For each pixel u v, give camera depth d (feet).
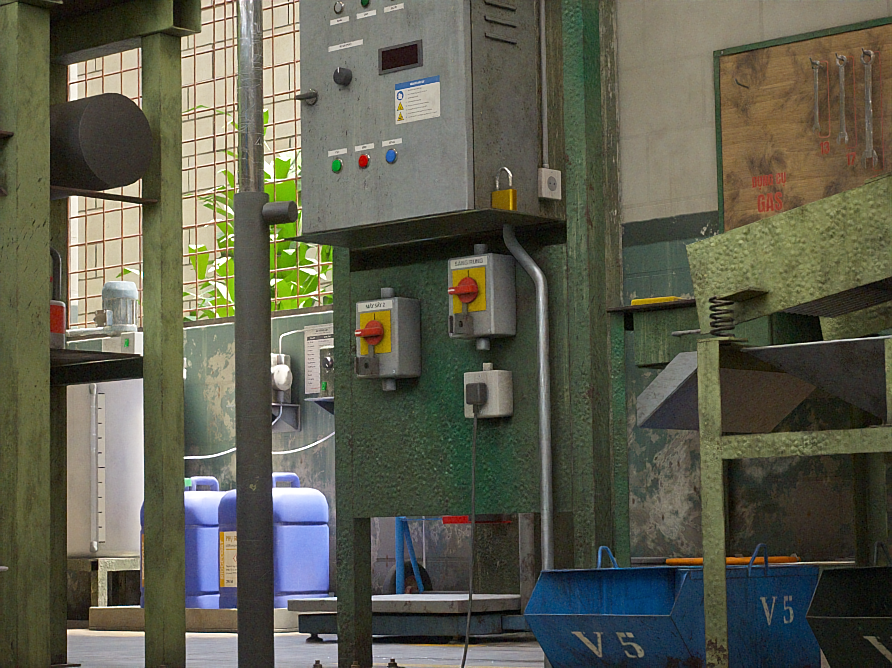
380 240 14.136
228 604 21.836
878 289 10.915
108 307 24.518
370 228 13.593
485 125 13.190
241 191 7.698
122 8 15.336
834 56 19.596
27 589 13.895
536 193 13.496
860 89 19.399
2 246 14.139
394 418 14.189
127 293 24.503
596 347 13.204
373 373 13.943
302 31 14.025
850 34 19.499
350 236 13.928
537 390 13.416
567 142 13.372
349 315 14.510
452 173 13.105
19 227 14.064
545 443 13.211
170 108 15.127
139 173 14.748
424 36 13.320
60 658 15.636
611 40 21.289
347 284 14.539
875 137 19.270
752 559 11.804
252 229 7.654
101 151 14.522
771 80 20.024
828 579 10.917
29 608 13.895
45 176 14.248
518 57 13.468
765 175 20.006
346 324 14.524
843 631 10.667
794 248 11.038
